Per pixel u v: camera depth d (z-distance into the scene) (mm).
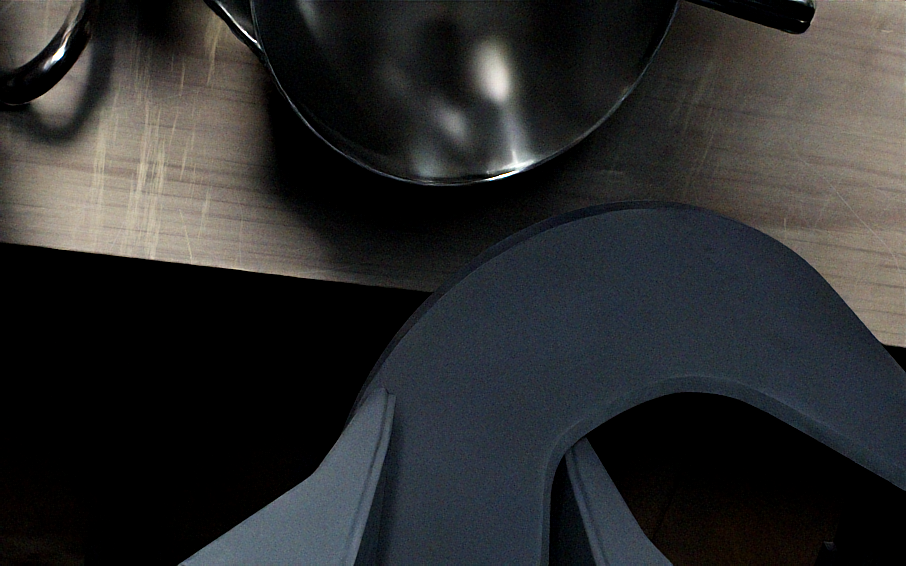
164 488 1533
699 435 1641
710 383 162
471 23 242
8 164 317
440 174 216
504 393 172
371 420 159
